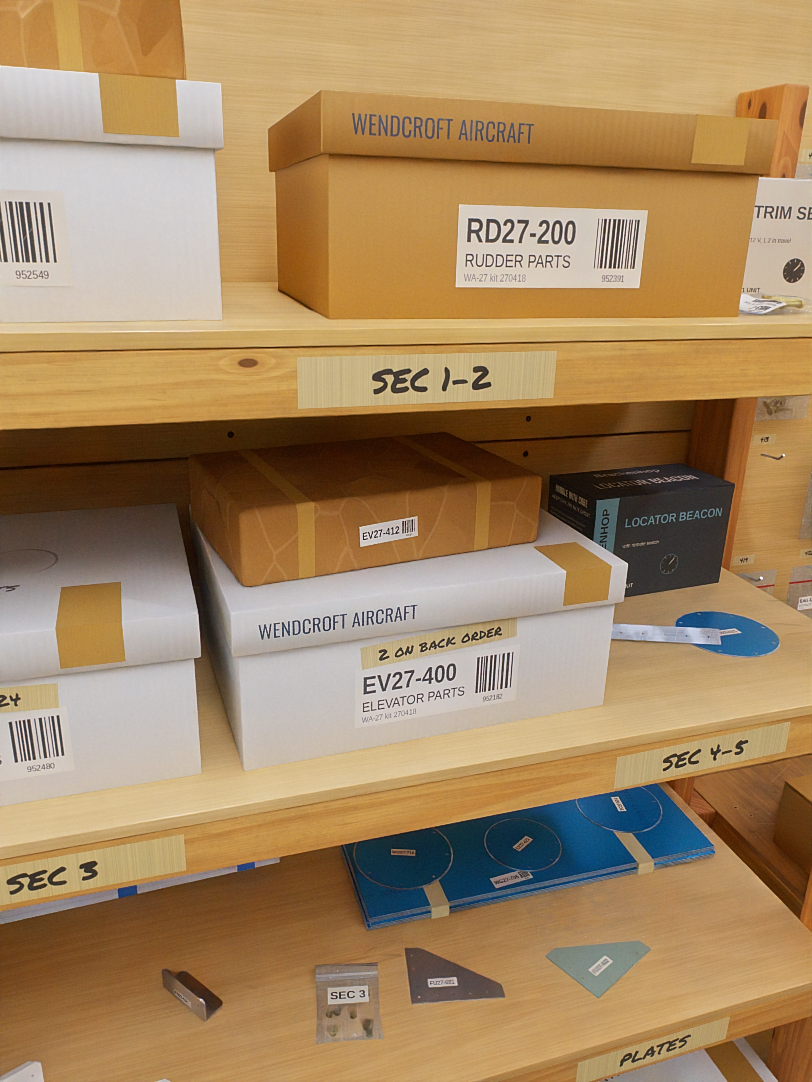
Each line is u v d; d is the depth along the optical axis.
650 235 0.690
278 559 0.725
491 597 0.758
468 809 0.773
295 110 0.685
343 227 0.623
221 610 0.734
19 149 0.543
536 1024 0.965
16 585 0.718
